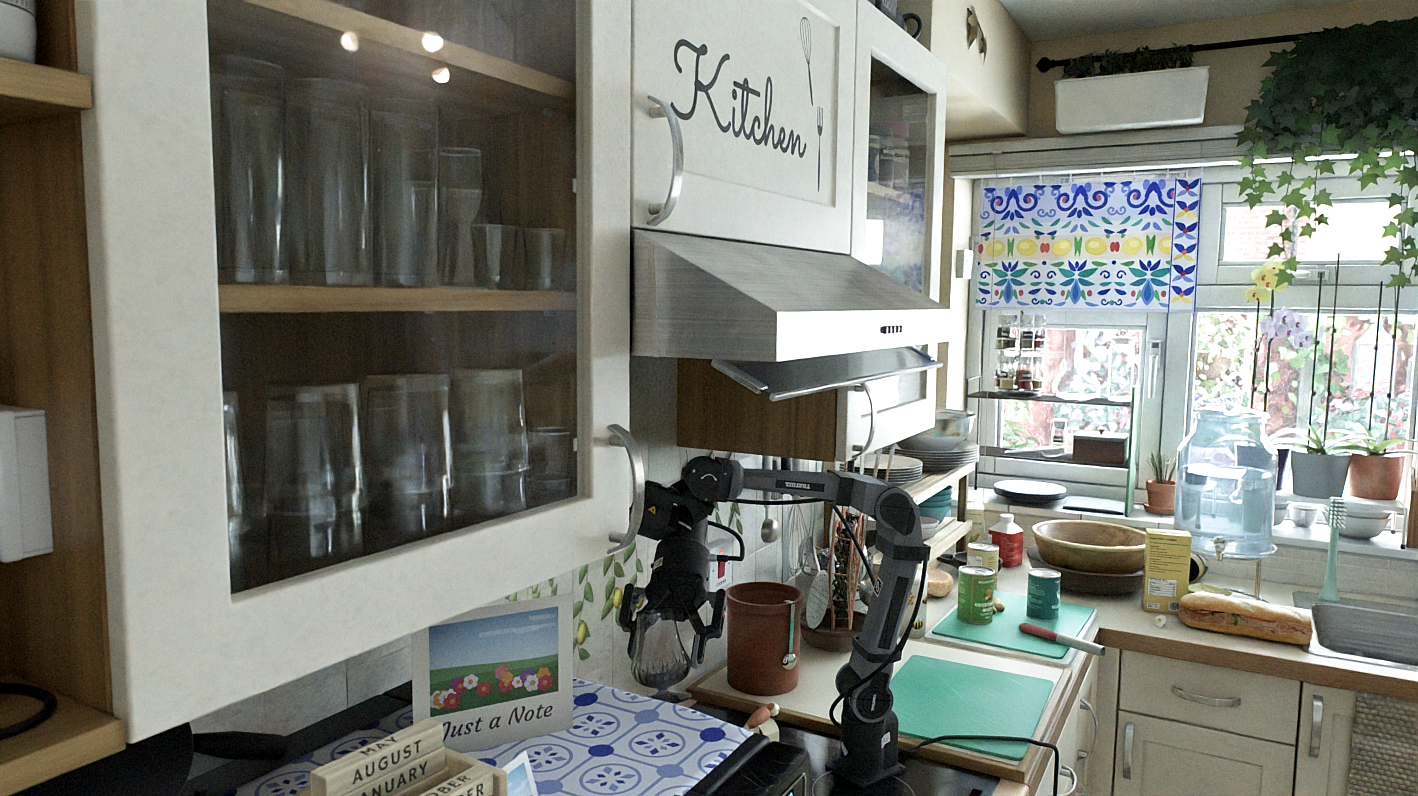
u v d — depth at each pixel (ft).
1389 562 7.509
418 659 2.707
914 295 4.401
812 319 3.042
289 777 2.648
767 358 2.839
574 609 4.592
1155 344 8.882
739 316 2.874
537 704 2.904
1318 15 7.462
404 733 2.035
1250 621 6.514
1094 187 8.379
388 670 3.585
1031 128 8.598
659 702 3.128
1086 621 6.674
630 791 2.593
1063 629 6.493
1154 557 7.035
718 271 2.985
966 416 8.152
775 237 3.967
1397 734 5.931
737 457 6.019
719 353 2.920
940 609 7.087
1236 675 6.377
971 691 5.407
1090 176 8.939
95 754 1.679
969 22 6.563
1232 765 6.449
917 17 5.748
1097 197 8.389
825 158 4.427
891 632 4.476
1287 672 6.168
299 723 3.251
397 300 2.386
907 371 4.024
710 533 5.762
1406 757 5.919
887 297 3.991
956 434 7.749
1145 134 7.923
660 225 3.182
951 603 7.231
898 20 5.721
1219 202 8.515
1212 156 7.699
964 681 5.549
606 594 4.824
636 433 4.982
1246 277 8.458
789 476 4.328
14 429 1.726
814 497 4.369
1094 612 6.918
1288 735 6.253
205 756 2.954
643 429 5.040
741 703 5.283
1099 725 6.845
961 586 6.615
